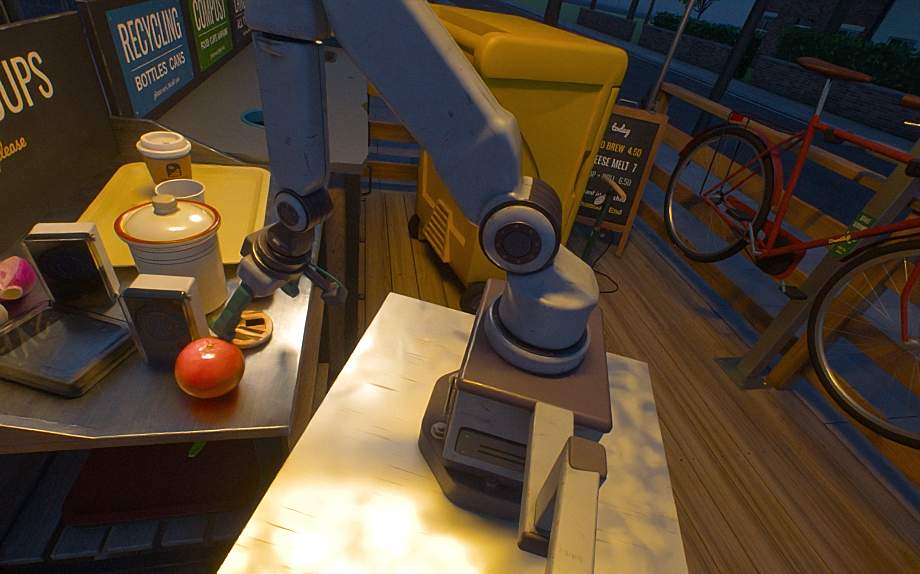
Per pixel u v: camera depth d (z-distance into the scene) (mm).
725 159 2582
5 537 712
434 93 350
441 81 344
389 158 3797
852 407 1536
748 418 2009
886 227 1450
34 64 766
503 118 359
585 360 484
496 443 470
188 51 1402
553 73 1594
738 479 1725
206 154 1085
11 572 691
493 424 457
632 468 632
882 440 1786
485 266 2114
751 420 2002
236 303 525
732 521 1573
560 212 414
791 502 1683
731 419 1984
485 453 484
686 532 1509
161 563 735
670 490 613
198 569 1016
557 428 403
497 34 1436
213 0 1626
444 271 2540
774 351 2119
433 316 826
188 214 605
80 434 488
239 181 1034
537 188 405
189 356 523
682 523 1533
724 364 2286
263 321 665
